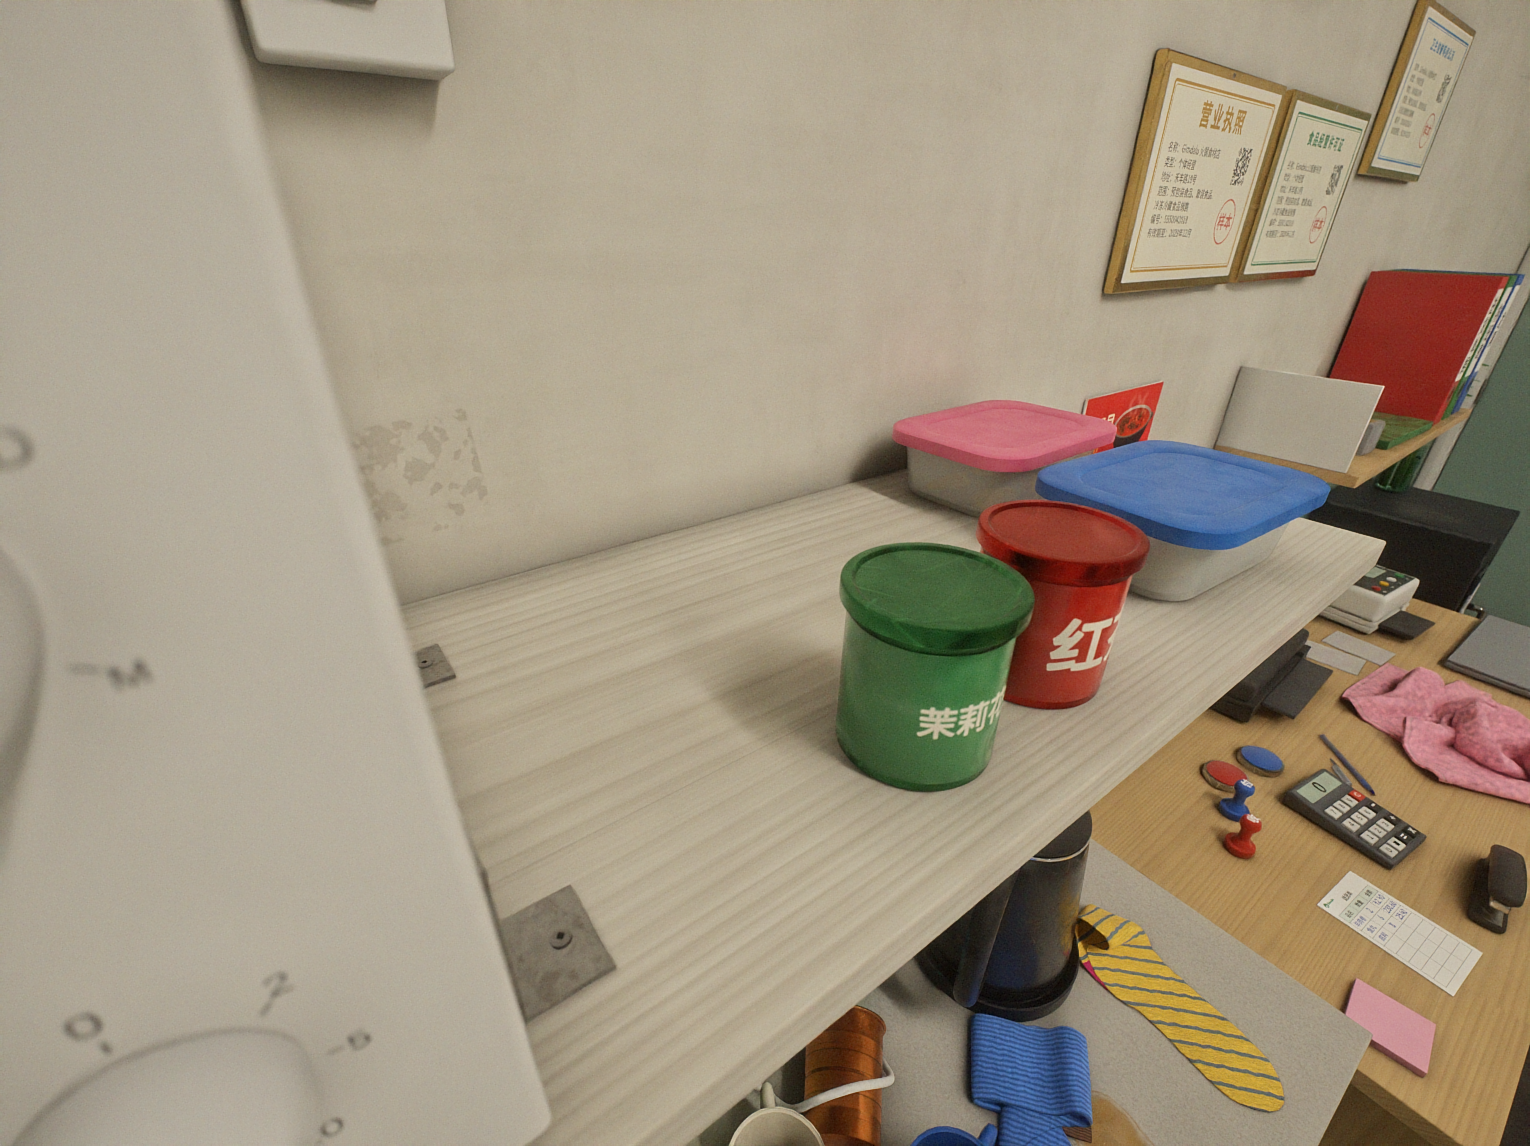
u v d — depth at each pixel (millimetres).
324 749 101
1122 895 806
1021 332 746
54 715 79
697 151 455
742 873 266
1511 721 1192
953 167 595
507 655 401
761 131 476
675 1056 207
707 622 435
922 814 293
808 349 578
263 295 76
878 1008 689
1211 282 936
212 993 105
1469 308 1250
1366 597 1485
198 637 85
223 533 83
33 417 69
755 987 226
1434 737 1165
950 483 636
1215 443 1219
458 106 367
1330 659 1419
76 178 64
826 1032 604
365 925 117
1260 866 960
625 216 443
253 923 105
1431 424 1308
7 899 84
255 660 90
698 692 370
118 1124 93
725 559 517
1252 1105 608
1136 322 886
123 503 76
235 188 71
